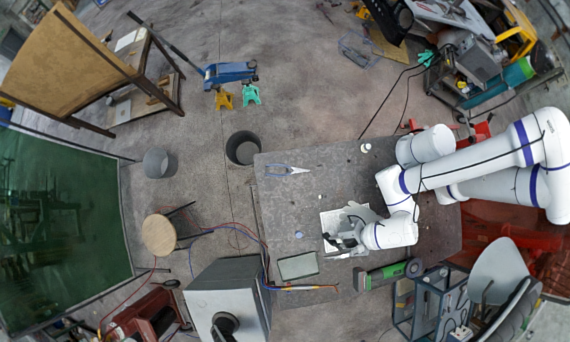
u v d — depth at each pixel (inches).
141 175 67.53
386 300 65.73
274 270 33.90
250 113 72.09
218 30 76.66
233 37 76.26
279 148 70.99
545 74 21.39
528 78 29.52
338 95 74.46
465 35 46.45
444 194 27.24
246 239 66.88
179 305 62.01
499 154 11.01
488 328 7.90
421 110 75.91
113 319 30.82
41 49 10.71
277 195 35.51
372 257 34.83
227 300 36.68
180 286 63.21
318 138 72.01
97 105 70.05
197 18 77.60
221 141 70.44
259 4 79.72
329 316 64.35
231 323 34.06
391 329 63.91
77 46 18.23
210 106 71.85
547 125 5.61
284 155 36.38
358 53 74.84
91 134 68.17
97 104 70.12
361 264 34.60
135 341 32.68
